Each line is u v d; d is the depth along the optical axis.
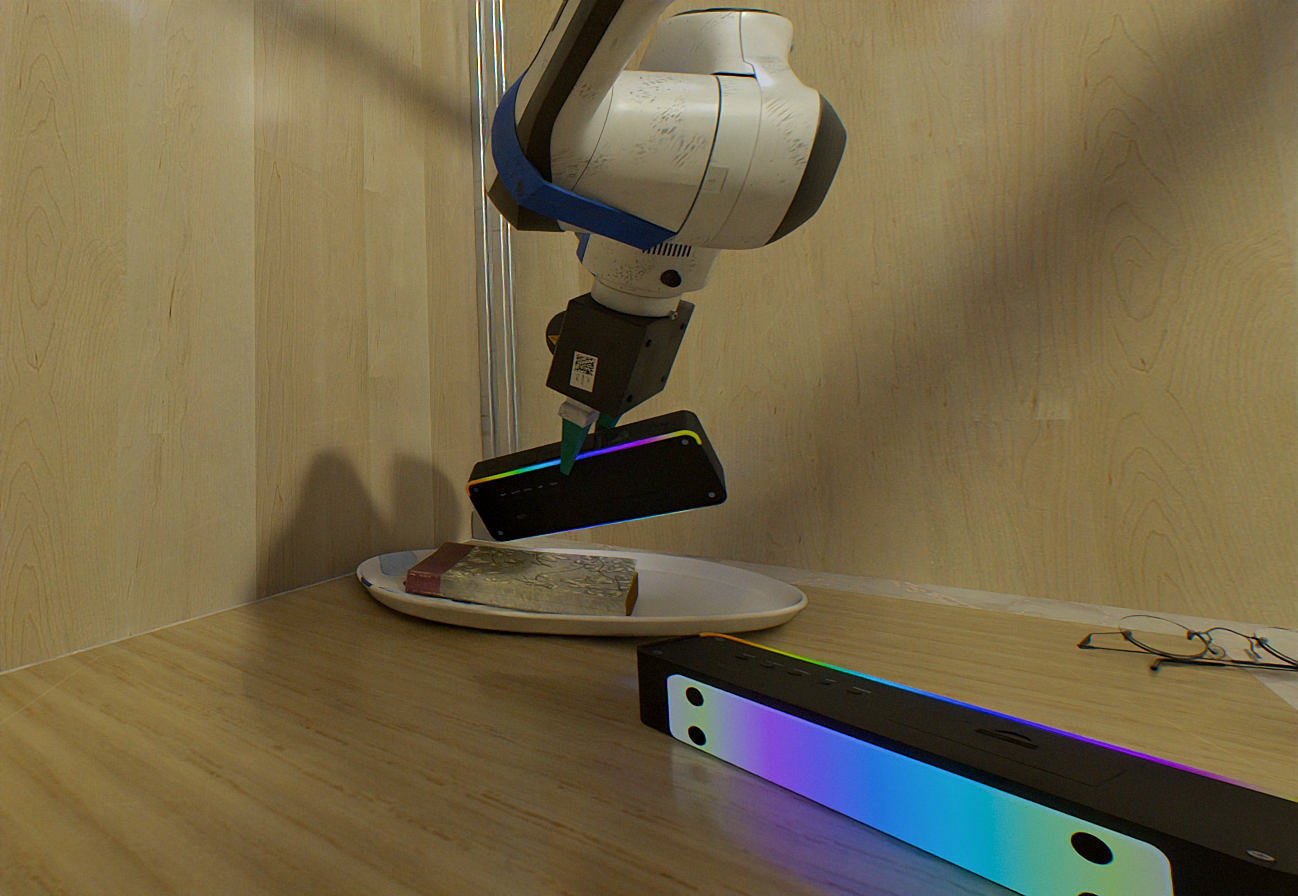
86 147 0.507
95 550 0.490
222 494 0.582
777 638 0.486
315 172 0.705
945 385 0.647
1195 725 0.349
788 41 0.407
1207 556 0.538
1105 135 0.588
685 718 0.328
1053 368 0.600
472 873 0.239
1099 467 0.579
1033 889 0.222
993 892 0.228
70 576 0.474
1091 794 0.223
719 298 0.780
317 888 0.231
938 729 0.269
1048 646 0.467
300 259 0.678
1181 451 0.550
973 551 0.627
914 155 0.672
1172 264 0.559
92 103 0.513
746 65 0.379
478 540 0.881
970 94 0.647
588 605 0.504
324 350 0.696
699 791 0.290
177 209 0.567
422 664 0.438
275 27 0.673
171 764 0.314
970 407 0.634
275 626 0.518
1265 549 0.520
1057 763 0.242
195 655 0.456
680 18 0.426
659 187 0.372
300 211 0.683
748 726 0.302
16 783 0.298
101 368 0.503
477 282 0.951
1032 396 0.608
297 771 0.307
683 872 0.239
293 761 0.316
